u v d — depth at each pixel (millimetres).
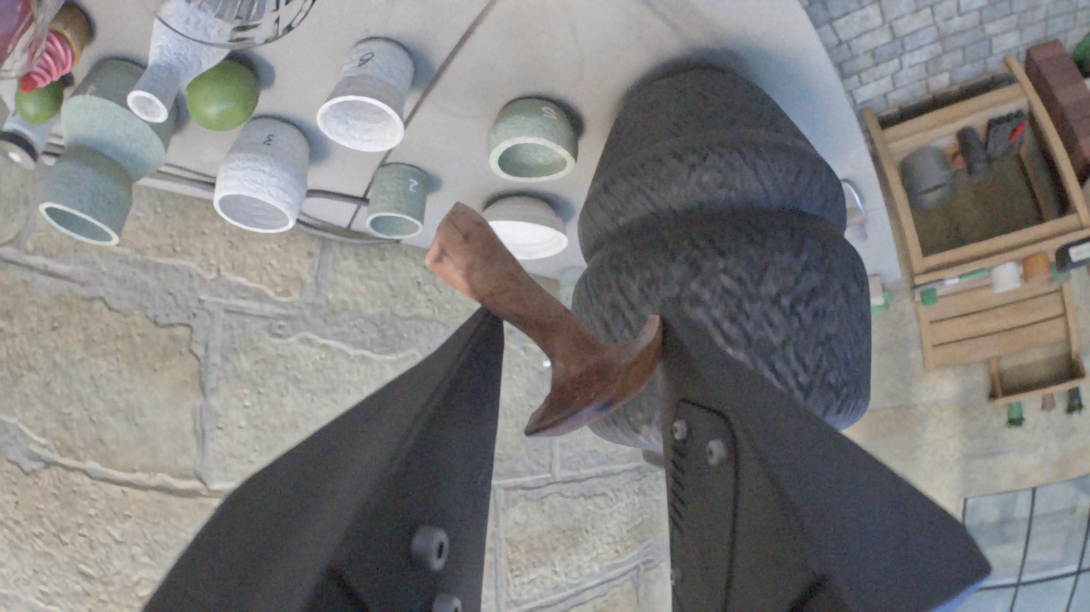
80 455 227
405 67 255
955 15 669
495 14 234
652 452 239
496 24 243
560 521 735
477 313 81
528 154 376
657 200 215
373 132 276
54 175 128
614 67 287
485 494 74
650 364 72
